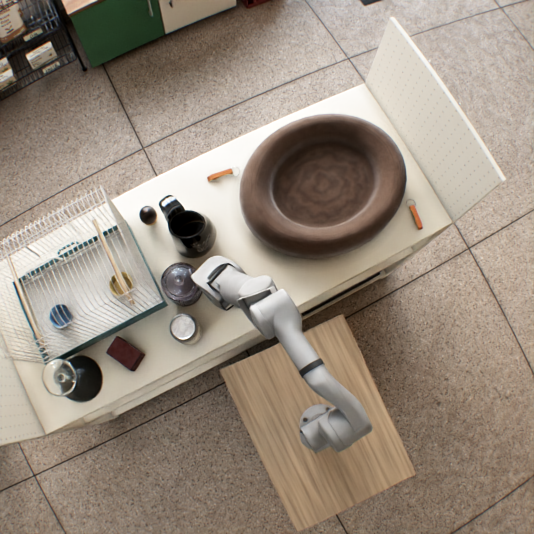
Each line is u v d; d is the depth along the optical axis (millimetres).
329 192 1361
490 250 2179
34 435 1191
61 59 2109
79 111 2227
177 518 1923
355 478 1304
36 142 2192
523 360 2094
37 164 2172
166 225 1379
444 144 1257
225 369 1345
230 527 1926
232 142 1430
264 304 926
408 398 2048
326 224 1347
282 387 1342
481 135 2283
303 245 1279
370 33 2363
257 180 1300
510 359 2093
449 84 2328
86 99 2239
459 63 2356
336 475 1304
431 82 1165
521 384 2074
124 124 2220
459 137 1178
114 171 2178
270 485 1965
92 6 1804
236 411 2015
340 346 1368
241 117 2245
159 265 1358
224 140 2221
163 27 2198
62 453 1950
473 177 1207
